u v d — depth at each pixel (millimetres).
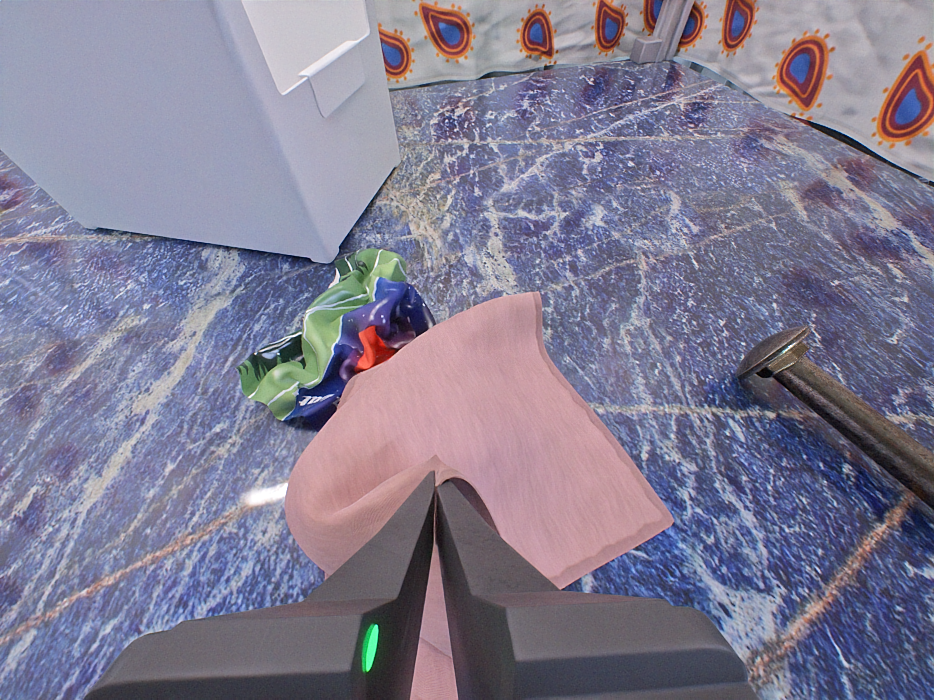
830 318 222
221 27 154
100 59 179
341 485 129
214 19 152
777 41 398
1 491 174
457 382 164
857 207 292
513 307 205
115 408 200
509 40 488
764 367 173
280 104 192
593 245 273
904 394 189
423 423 146
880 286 237
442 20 452
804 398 172
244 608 143
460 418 150
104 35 168
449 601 84
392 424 145
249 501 168
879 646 129
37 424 196
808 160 339
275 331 231
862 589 139
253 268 270
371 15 262
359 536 116
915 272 244
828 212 289
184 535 160
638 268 256
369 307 197
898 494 160
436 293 247
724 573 144
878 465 168
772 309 228
